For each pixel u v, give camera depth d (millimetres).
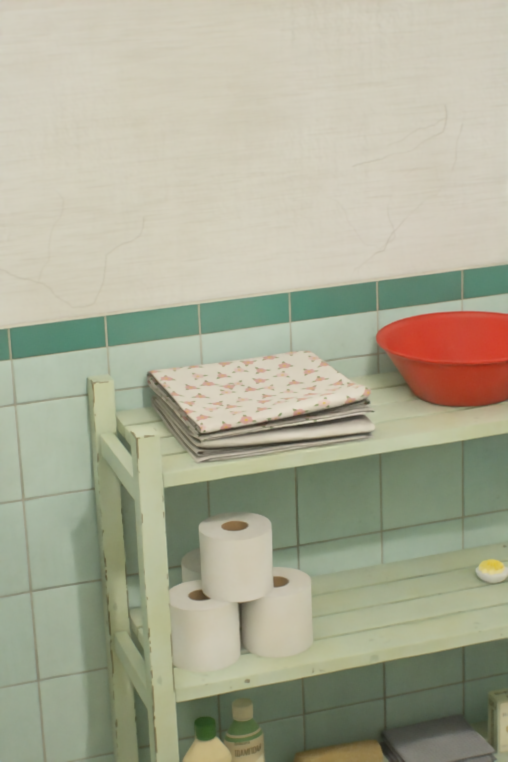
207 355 2763
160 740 2571
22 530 2745
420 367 2637
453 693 3089
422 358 2614
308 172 2739
